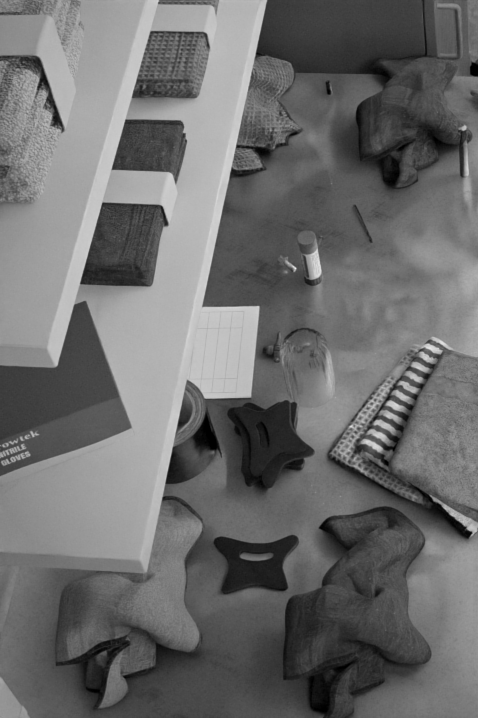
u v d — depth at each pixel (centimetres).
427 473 181.9
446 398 189.0
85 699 171.7
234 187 220.9
